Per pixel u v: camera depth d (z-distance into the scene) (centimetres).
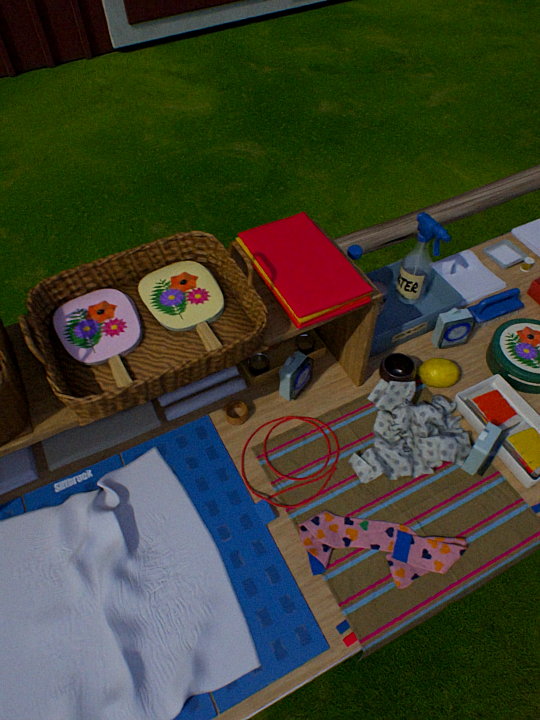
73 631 97.9
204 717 89.6
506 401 124.1
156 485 115.4
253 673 93.3
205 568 104.4
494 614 168.1
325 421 124.8
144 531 109.2
